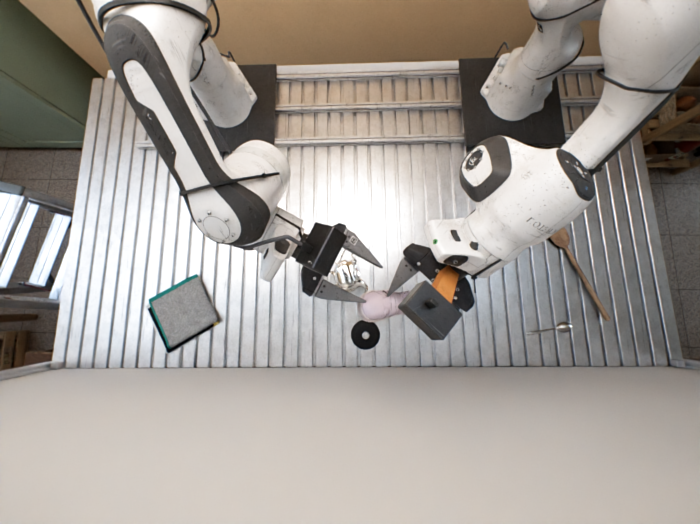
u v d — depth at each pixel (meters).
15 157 1.922
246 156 0.412
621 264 0.854
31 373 0.781
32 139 1.767
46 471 0.320
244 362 0.833
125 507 0.262
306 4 1.082
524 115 0.891
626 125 0.385
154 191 0.932
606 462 0.328
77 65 1.592
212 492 0.281
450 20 1.132
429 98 0.951
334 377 0.711
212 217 0.362
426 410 0.488
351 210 0.897
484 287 0.849
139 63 0.290
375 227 0.887
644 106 0.364
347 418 0.457
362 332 0.829
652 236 0.861
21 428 0.433
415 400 0.539
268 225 0.491
